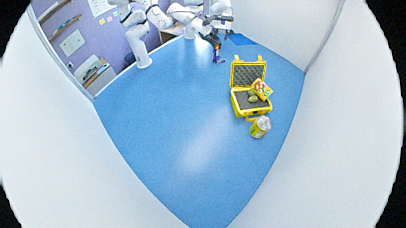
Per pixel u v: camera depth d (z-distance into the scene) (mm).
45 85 192
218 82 760
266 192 390
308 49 674
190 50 929
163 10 1714
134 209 269
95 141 393
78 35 901
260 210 326
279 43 853
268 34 865
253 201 425
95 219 127
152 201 415
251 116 651
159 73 812
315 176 201
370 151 61
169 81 773
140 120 653
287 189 283
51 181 91
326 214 96
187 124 637
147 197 412
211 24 1179
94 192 187
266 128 509
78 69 1127
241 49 942
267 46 968
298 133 459
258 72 603
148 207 345
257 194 445
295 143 434
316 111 378
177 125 636
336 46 307
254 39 1010
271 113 657
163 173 531
